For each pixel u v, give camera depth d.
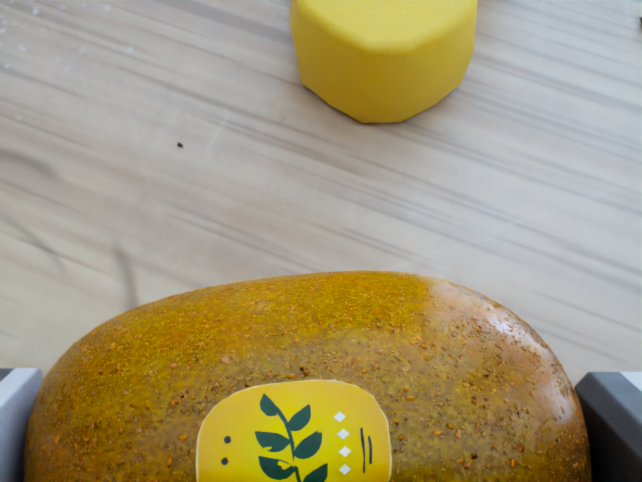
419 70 0.158
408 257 0.159
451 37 0.156
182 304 0.115
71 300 0.156
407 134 0.171
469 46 0.162
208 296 0.116
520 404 0.104
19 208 0.164
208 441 0.100
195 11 0.184
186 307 0.114
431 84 0.163
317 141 0.170
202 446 0.100
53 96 0.175
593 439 0.117
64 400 0.109
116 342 0.112
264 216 0.163
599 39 0.180
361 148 0.169
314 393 0.101
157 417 0.102
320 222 0.163
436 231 0.162
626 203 0.164
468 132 0.171
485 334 0.109
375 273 0.118
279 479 0.098
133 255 0.160
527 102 0.174
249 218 0.163
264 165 0.168
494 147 0.169
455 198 0.165
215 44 0.180
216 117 0.173
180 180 0.167
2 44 0.181
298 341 0.105
